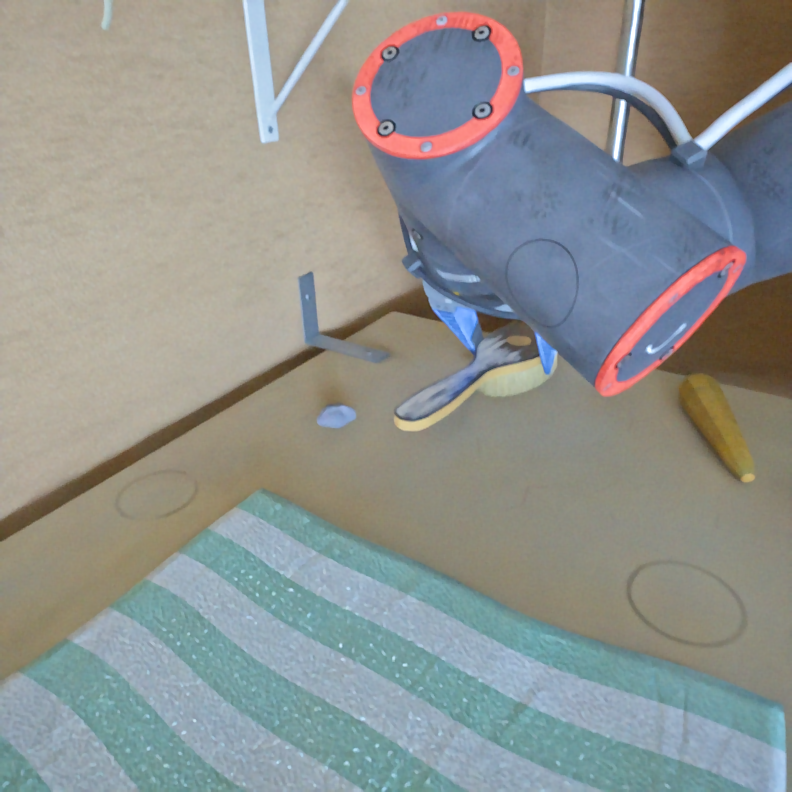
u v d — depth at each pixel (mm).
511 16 892
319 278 682
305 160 618
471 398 571
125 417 518
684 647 333
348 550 389
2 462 441
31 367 441
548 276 256
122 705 303
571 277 249
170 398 552
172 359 543
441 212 293
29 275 424
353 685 309
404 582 365
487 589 372
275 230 608
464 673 313
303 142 609
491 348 580
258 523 413
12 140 395
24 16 383
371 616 345
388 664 319
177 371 551
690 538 405
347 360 647
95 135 438
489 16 842
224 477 476
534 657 318
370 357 646
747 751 274
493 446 503
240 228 570
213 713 298
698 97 920
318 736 287
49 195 422
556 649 322
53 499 482
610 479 461
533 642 326
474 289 389
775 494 441
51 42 399
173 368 547
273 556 388
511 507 436
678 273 230
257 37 526
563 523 421
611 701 296
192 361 563
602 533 411
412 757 277
